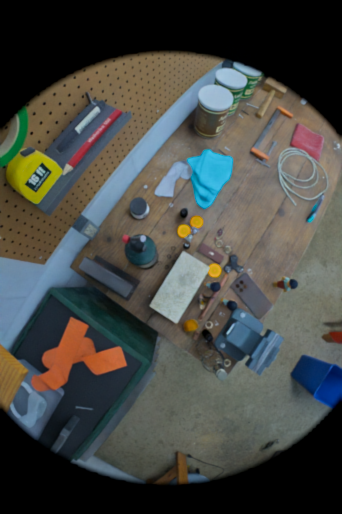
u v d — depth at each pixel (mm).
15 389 251
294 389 1522
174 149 771
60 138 335
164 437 1490
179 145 773
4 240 372
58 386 609
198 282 655
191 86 652
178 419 1506
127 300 700
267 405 1511
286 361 1548
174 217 743
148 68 394
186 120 786
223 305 711
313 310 1588
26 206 375
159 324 705
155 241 734
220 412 1510
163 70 441
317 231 1656
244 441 1479
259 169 763
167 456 1470
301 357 1536
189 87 611
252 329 688
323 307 1590
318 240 1648
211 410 1512
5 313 533
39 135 300
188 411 1513
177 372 1546
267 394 1521
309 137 768
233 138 777
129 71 358
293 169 763
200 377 1541
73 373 643
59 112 302
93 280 721
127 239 477
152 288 717
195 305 711
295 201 749
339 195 1692
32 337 655
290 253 728
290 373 1537
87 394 636
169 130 754
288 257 727
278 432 1481
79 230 586
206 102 618
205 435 1490
